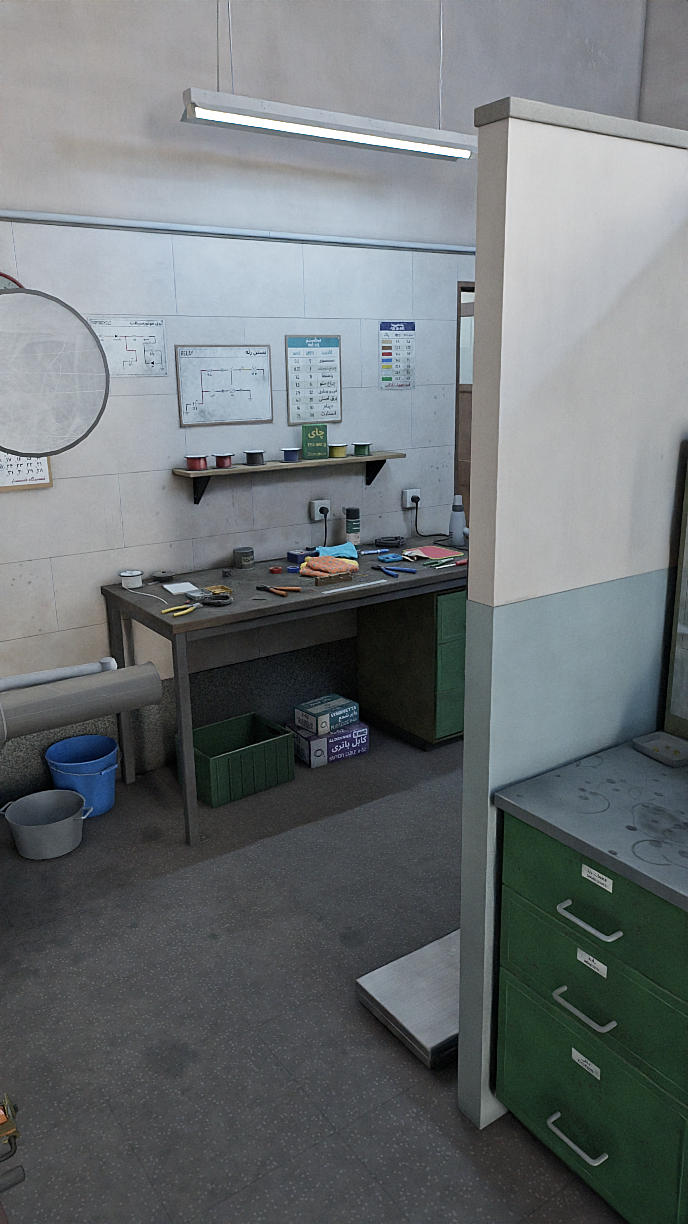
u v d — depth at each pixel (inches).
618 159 65.31
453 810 138.02
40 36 120.92
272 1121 82.43
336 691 173.28
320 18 143.01
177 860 125.52
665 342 72.75
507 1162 77.94
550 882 69.04
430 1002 92.54
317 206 149.62
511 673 70.57
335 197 151.19
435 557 156.51
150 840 130.93
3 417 21.68
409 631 156.47
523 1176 76.63
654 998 62.38
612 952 64.91
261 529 156.19
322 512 159.77
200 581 142.82
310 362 154.40
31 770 141.15
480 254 62.92
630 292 69.09
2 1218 52.37
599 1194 74.54
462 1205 74.13
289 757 147.18
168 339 139.23
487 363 64.12
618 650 77.92
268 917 112.28
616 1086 66.98
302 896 116.53
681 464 77.48
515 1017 75.48
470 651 70.90
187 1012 96.26
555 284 64.40
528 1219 72.90
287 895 116.81
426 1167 77.57
